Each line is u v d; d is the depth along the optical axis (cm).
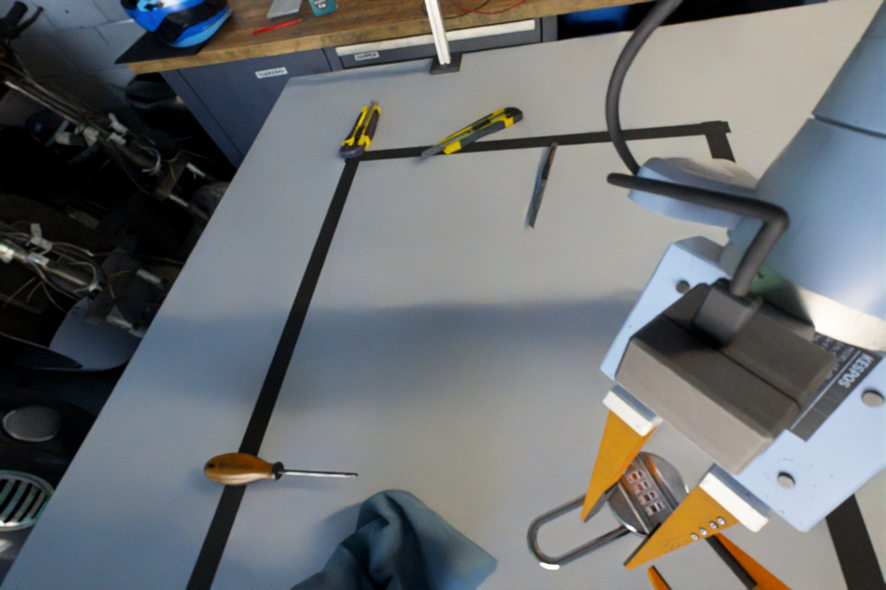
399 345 56.4
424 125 82.0
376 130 84.3
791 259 15.6
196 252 75.3
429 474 46.7
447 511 44.3
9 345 174.7
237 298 67.1
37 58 236.4
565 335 52.3
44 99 140.5
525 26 114.0
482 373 51.9
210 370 60.5
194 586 45.4
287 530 46.5
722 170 20.3
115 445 56.9
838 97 15.1
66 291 132.6
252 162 87.2
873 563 35.6
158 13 127.3
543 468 44.6
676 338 13.1
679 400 12.6
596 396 47.6
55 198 209.1
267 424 54.0
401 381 53.5
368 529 41.5
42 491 87.3
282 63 137.7
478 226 65.0
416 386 52.7
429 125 81.7
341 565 38.7
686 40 79.9
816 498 17.9
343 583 37.5
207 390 58.7
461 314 57.1
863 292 14.5
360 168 78.7
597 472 26.7
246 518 48.1
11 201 130.9
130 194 255.3
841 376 16.6
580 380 48.9
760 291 16.8
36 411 96.9
